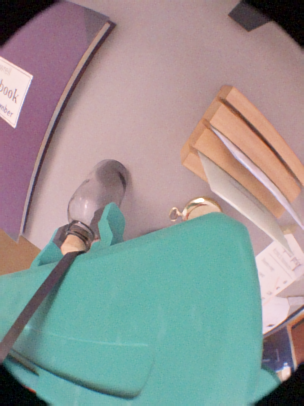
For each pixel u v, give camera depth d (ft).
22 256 3.560
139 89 0.487
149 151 0.586
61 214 0.753
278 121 0.474
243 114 0.404
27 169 0.562
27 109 0.450
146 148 0.581
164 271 0.174
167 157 0.590
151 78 0.467
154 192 0.659
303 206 0.618
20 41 0.320
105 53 0.430
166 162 0.599
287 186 0.484
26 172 0.569
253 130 0.484
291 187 0.484
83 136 0.574
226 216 0.188
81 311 0.184
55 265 0.280
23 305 0.243
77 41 0.348
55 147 0.599
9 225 0.728
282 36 0.310
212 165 0.463
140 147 0.581
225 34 0.363
